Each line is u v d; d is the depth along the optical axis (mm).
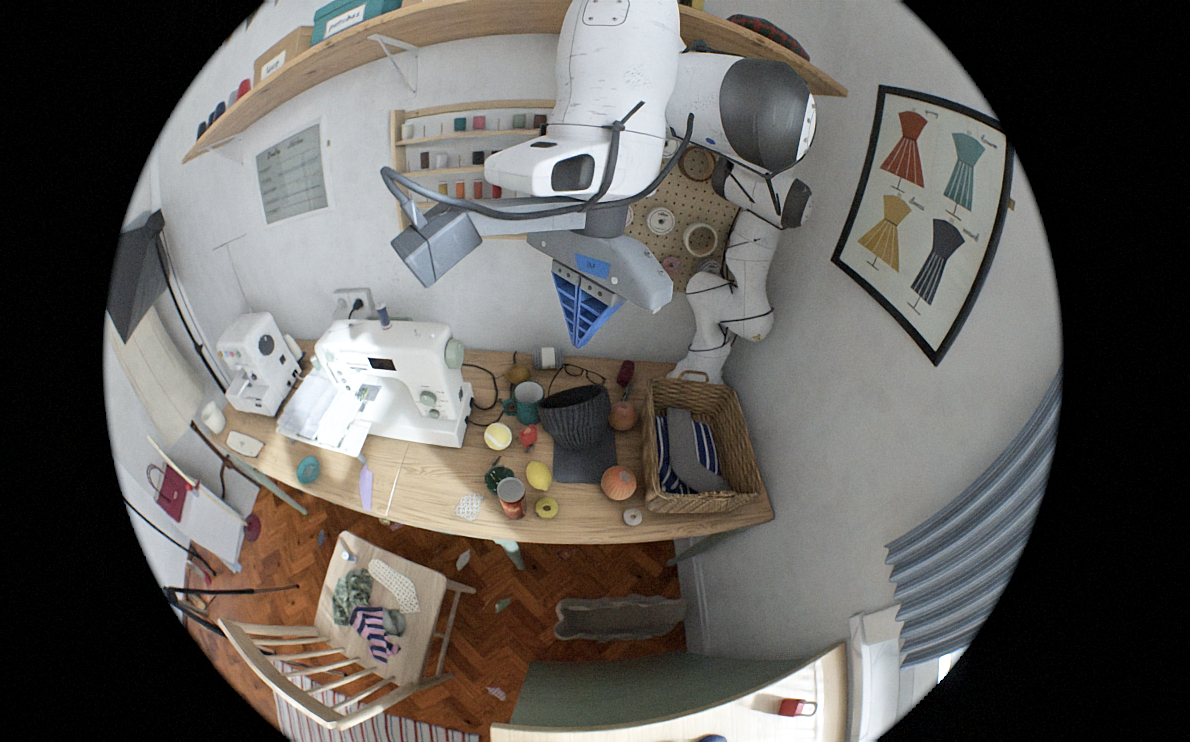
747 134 149
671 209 698
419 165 595
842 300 496
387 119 486
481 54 413
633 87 131
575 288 273
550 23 330
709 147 199
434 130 537
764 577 603
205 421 420
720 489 655
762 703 187
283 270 721
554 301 908
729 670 404
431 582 648
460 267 814
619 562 1148
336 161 526
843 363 494
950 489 174
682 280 842
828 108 382
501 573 1052
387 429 654
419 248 130
